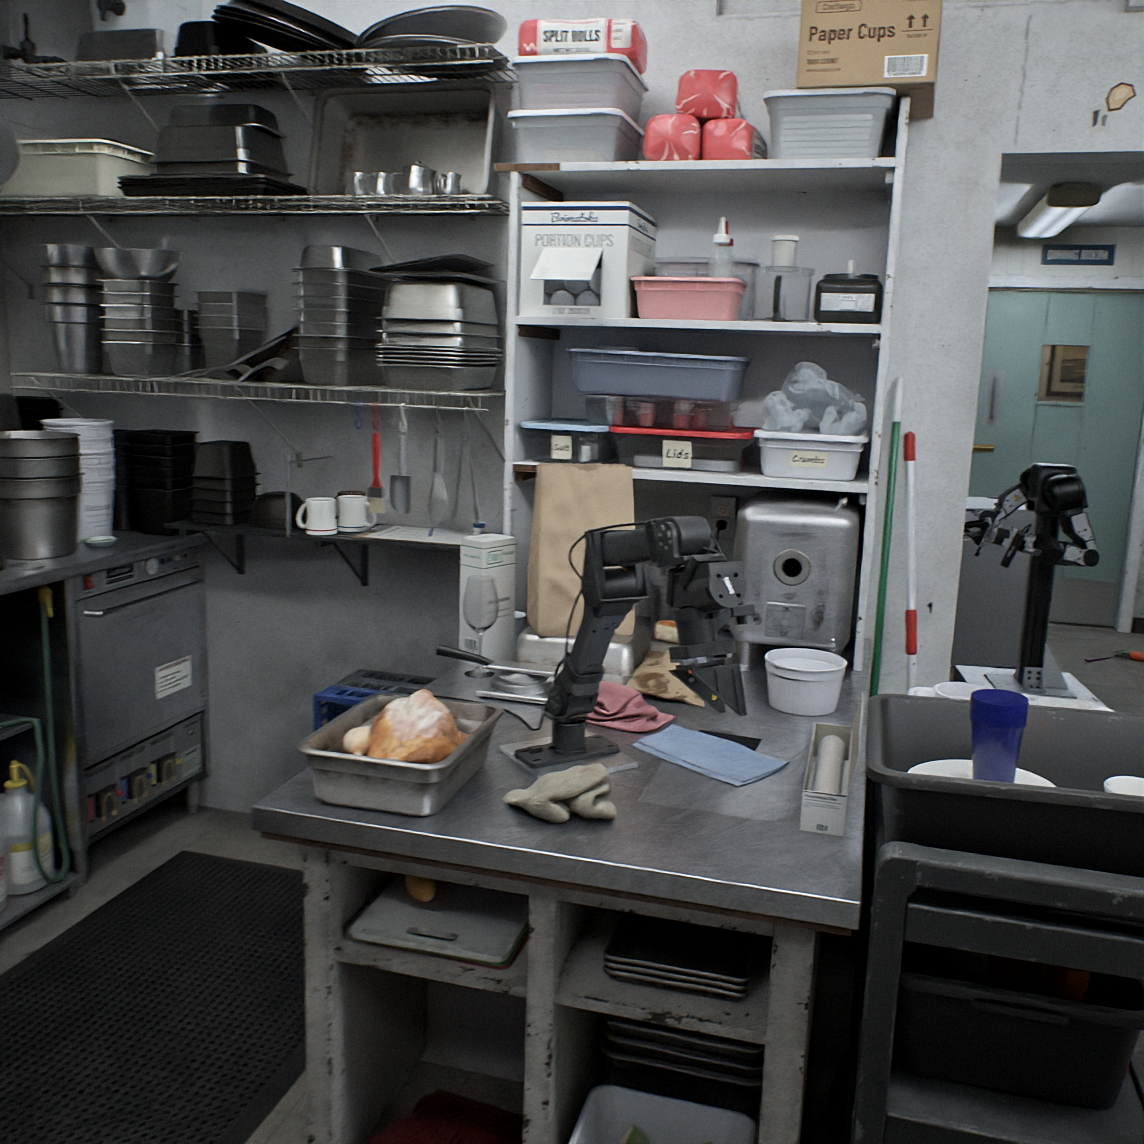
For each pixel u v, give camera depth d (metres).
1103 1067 1.489
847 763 1.961
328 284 2.797
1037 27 2.546
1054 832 1.407
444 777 1.661
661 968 1.697
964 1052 1.541
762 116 2.744
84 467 3.077
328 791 1.693
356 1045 1.972
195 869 3.130
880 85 2.340
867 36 2.323
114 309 2.986
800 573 2.435
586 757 1.914
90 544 3.032
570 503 2.387
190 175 2.815
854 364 2.778
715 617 1.525
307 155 3.092
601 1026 2.014
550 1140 1.752
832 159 2.393
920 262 2.703
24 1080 2.221
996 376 6.498
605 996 1.693
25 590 2.866
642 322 2.569
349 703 3.034
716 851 1.593
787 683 2.221
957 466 2.763
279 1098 2.194
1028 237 5.953
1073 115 2.557
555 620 2.399
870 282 2.446
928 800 1.441
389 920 1.830
